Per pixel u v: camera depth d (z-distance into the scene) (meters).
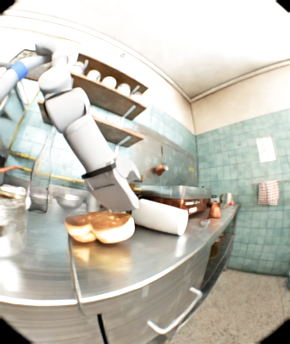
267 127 0.765
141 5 0.368
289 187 0.492
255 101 0.873
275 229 0.514
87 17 0.418
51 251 0.096
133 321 0.063
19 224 0.067
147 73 1.186
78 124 0.145
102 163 0.178
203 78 1.296
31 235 0.105
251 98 0.919
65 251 0.112
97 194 0.205
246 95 0.979
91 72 0.495
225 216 0.433
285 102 0.496
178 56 1.026
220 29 0.456
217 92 1.404
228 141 1.231
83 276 0.076
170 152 1.188
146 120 1.030
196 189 0.504
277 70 0.450
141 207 0.321
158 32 0.712
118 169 0.189
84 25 0.513
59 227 0.186
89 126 0.159
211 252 0.617
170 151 1.191
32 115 0.413
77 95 0.133
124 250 0.165
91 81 0.486
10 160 0.319
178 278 0.135
